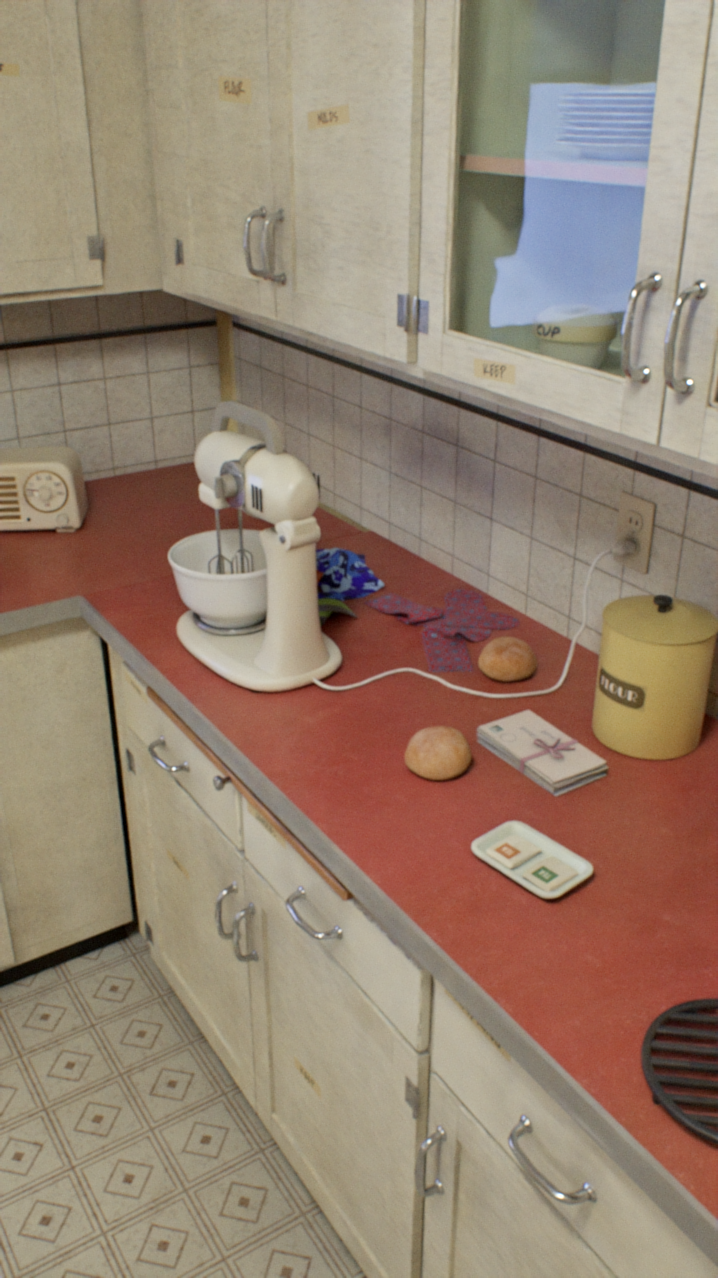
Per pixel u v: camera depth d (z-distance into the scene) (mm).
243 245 1789
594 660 1810
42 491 2258
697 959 1189
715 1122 981
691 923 1240
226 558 1814
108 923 2416
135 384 2616
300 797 1461
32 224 2069
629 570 1721
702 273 1092
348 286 1645
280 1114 1874
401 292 1523
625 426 1229
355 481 2352
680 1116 986
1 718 2093
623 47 1491
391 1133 1480
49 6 1941
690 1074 1050
